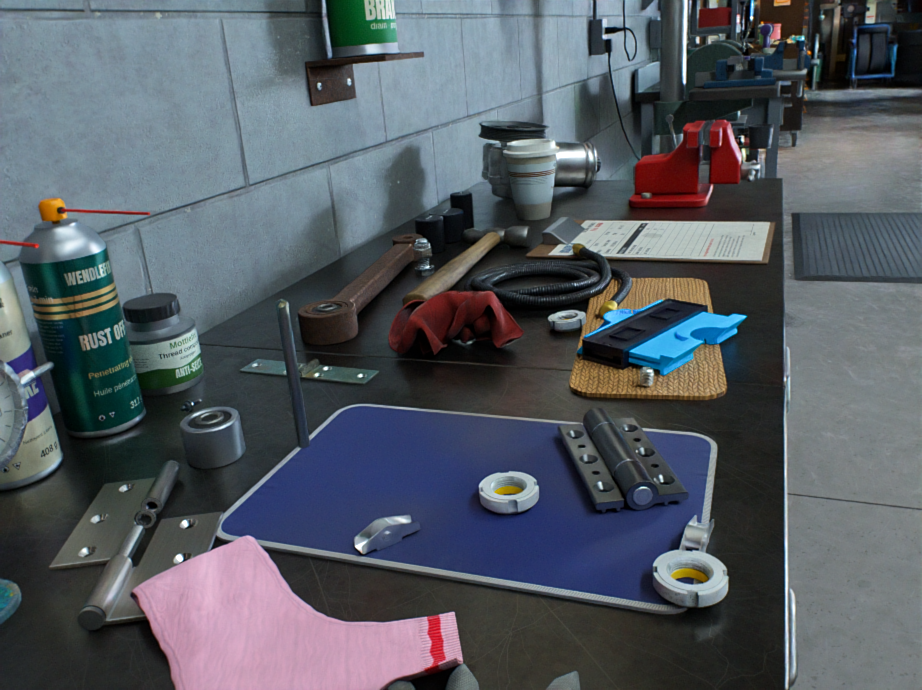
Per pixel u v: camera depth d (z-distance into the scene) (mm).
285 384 751
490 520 507
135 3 812
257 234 1029
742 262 1003
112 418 670
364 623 425
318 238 1169
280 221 1076
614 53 3192
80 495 583
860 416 2457
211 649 410
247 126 996
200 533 514
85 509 563
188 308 914
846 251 4120
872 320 3208
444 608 435
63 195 743
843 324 3191
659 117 2412
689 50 4894
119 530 528
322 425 656
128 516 543
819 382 2706
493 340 790
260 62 1014
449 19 1583
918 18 9284
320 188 1166
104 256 648
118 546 510
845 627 1620
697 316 783
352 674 391
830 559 1825
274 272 1069
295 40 1084
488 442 606
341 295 913
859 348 2952
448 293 796
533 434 613
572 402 666
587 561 460
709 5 7260
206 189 931
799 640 1596
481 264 1101
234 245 986
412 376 745
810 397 2605
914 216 4697
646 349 713
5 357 574
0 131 679
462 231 1237
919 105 10006
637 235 1170
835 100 11358
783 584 432
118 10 792
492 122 1545
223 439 602
